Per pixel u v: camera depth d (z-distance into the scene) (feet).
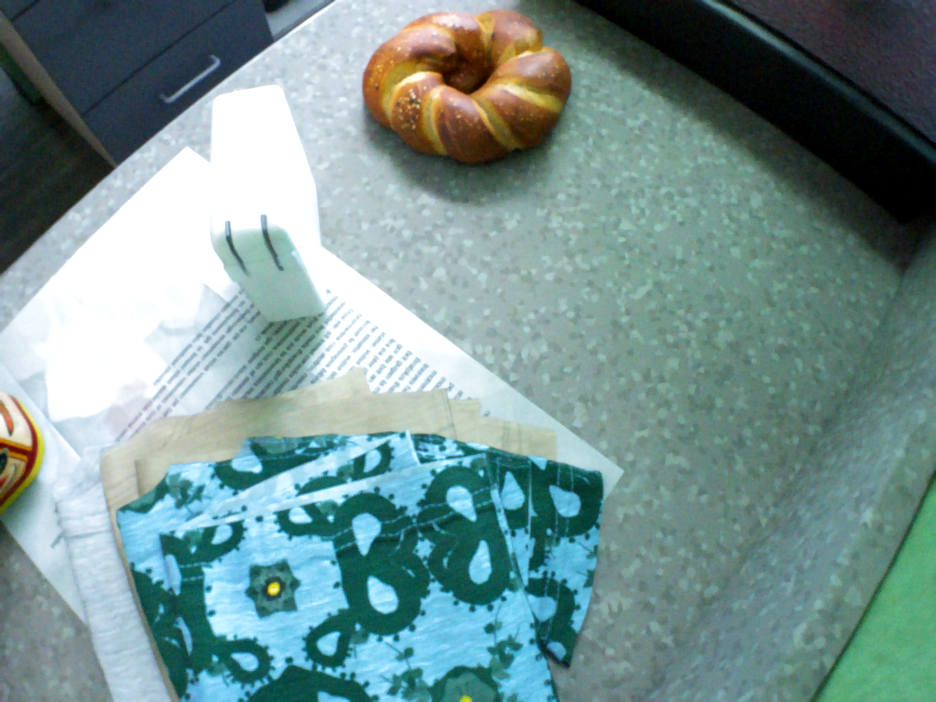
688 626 0.787
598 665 0.770
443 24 1.013
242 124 0.746
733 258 0.988
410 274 0.968
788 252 0.995
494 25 1.015
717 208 1.022
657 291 0.963
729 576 0.811
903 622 0.492
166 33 3.696
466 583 0.741
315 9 4.727
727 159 1.061
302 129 1.070
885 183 0.986
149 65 3.768
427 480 0.773
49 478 0.842
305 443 0.811
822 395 0.905
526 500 0.822
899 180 0.958
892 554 0.570
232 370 0.907
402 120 0.988
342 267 0.969
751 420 0.890
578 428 0.885
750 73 1.034
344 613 0.715
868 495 0.612
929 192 0.924
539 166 1.045
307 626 0.707
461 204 1.015
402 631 0.716
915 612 0.486
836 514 0.652
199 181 1.027
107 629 0.732
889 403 0.715
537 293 0.959
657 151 1.062
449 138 0.973
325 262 0.972
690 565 0.817
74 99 3.459
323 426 0.832
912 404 0.652
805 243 1.002
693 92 1.117
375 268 0.971
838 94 0.931
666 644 0.779
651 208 1.019
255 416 0.833
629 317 0.947
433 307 0.949
